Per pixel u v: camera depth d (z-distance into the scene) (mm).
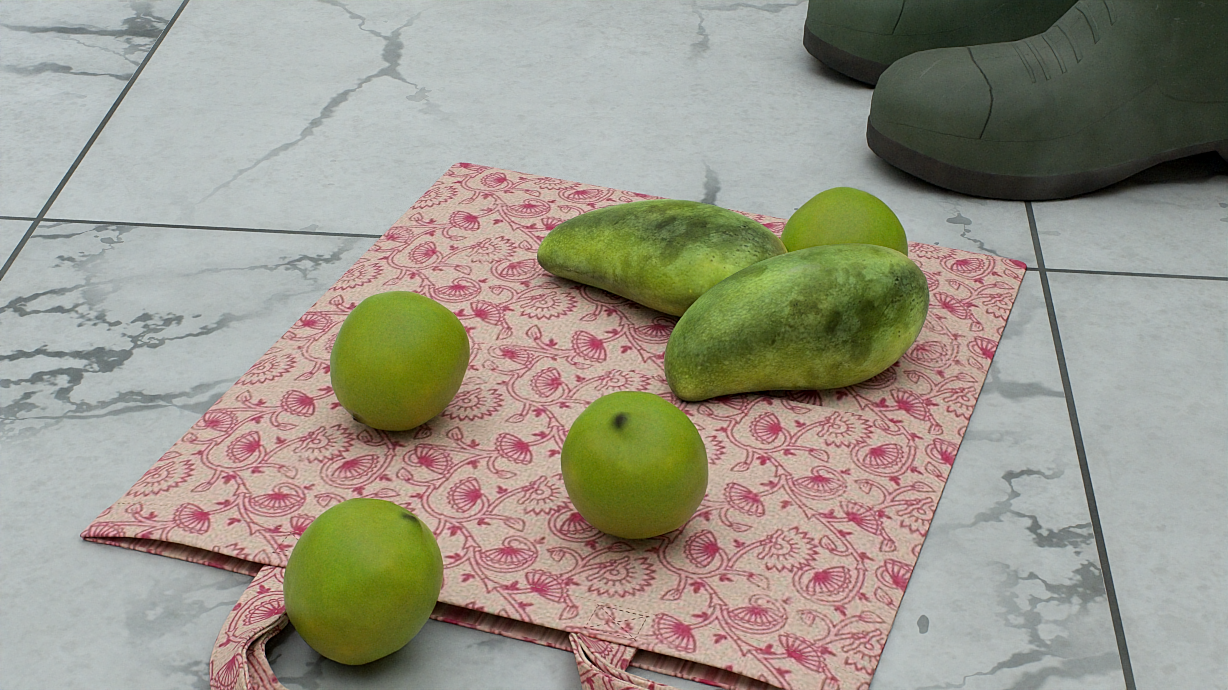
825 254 1068
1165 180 1320
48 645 907
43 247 1219
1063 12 1435
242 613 911
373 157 1330
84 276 1190
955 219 1269
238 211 1262
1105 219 1272
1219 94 1277
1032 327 1158
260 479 1000
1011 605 943
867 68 1424
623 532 939
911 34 1413
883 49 1416
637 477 916
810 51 1447
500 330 1127
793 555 955
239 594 940
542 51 1482
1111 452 1052
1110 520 1001
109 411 1069
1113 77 1260
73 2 1547
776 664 888
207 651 906
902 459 1030
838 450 1030
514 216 1239
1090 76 1262
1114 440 1061
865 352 1058
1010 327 1158
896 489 1009
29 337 1131
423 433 1036
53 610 928
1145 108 1273
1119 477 1033
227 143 1344
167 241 1228
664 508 924
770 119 1389
